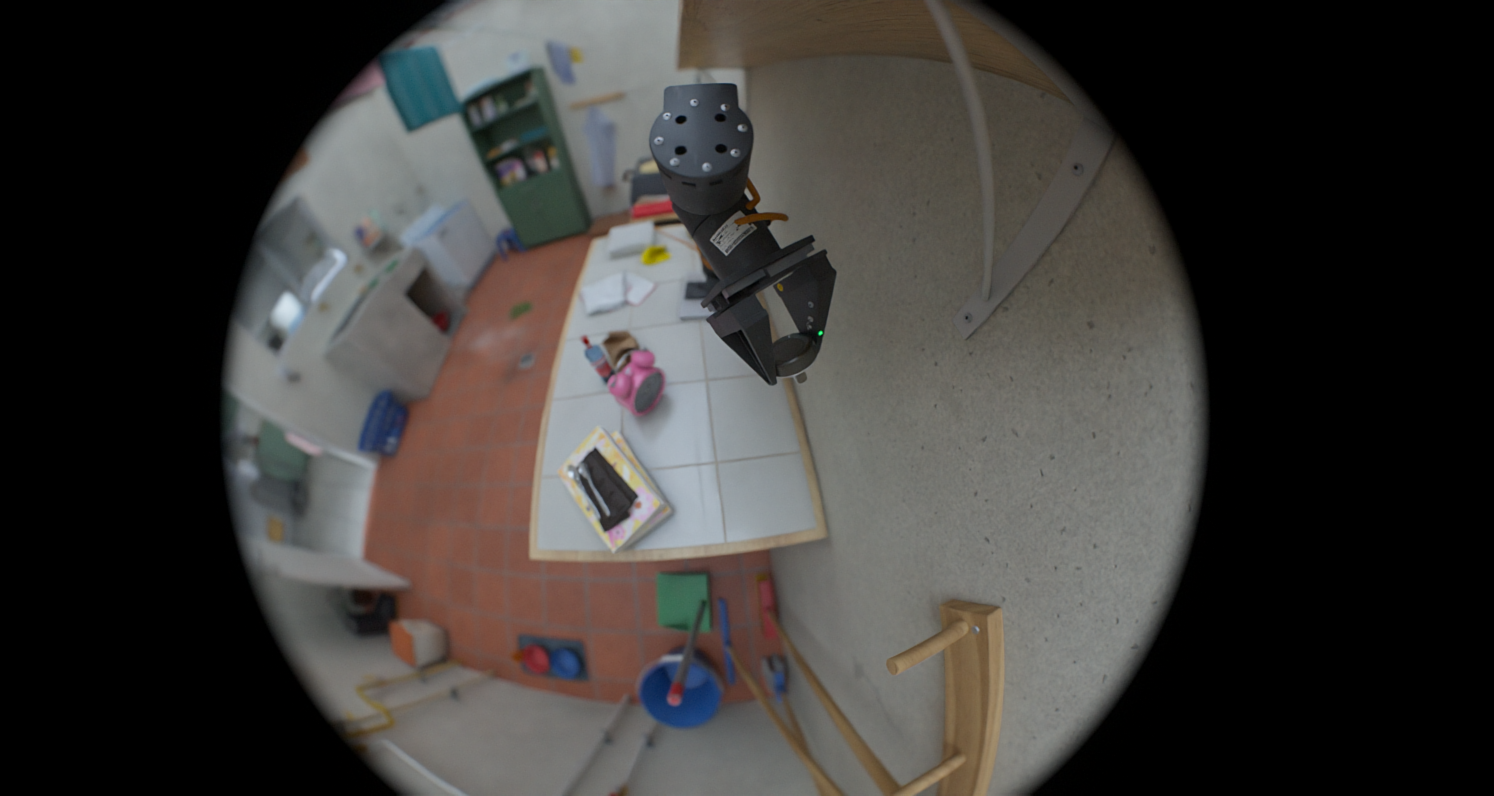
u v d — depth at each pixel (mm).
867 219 238
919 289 195
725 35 113
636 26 801
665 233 919
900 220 191
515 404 1489
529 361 1679
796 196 398
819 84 203
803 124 287
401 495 1200
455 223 1698
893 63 95
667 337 676
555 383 630
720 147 109
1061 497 83
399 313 1212
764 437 550
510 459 1327
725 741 558
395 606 827
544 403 1483
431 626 809
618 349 614
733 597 1029
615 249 837
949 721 102
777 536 465
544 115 1210
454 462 1317
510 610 965
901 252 204
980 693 88
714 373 622
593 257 882
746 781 362
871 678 273
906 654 124
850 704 317
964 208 120
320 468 1247
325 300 721
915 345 217
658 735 596
